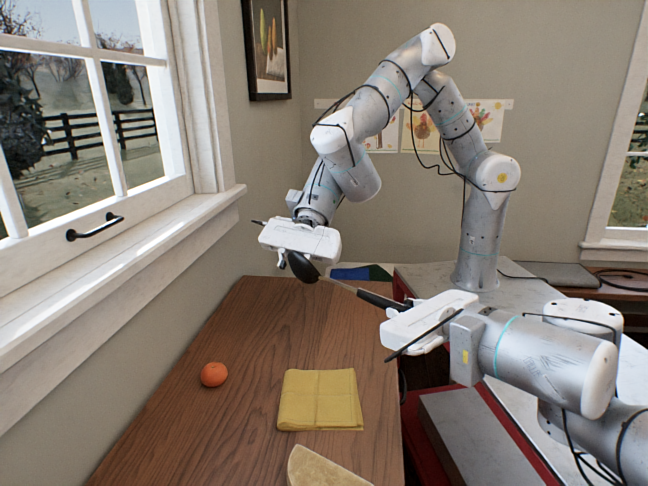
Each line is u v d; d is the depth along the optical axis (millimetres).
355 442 630
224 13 1038
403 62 901
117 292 621
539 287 1220
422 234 2291
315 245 872
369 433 646
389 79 883
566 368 444
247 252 1306
